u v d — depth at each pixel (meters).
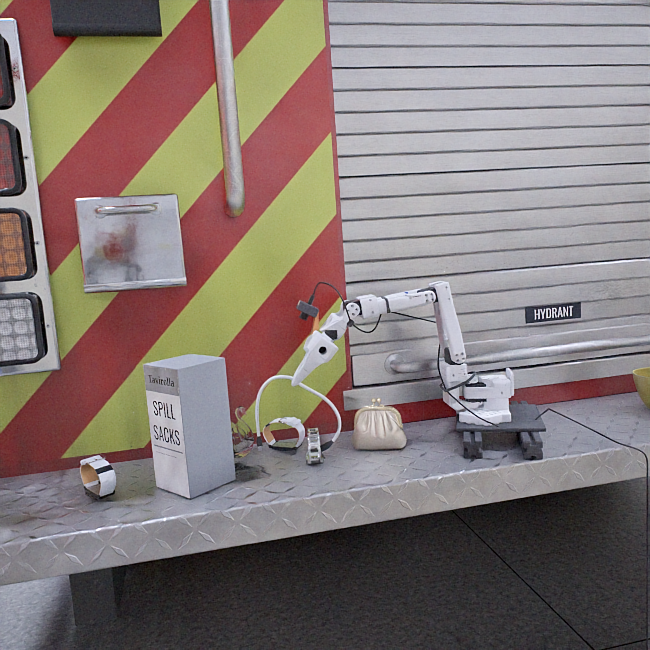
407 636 1.443
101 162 1.054
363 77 1.166
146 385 0.957
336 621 1.518
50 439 1.088
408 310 1.226
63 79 1.026
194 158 1.086
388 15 1.169
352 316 1.040
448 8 1.193
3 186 0.993
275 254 1.136
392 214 1.203
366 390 1.205
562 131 1.268
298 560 1.821
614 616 1.464
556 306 1.294
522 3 1.229
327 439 1.161
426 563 1.756
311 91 1.117
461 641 1.412
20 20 1.003
